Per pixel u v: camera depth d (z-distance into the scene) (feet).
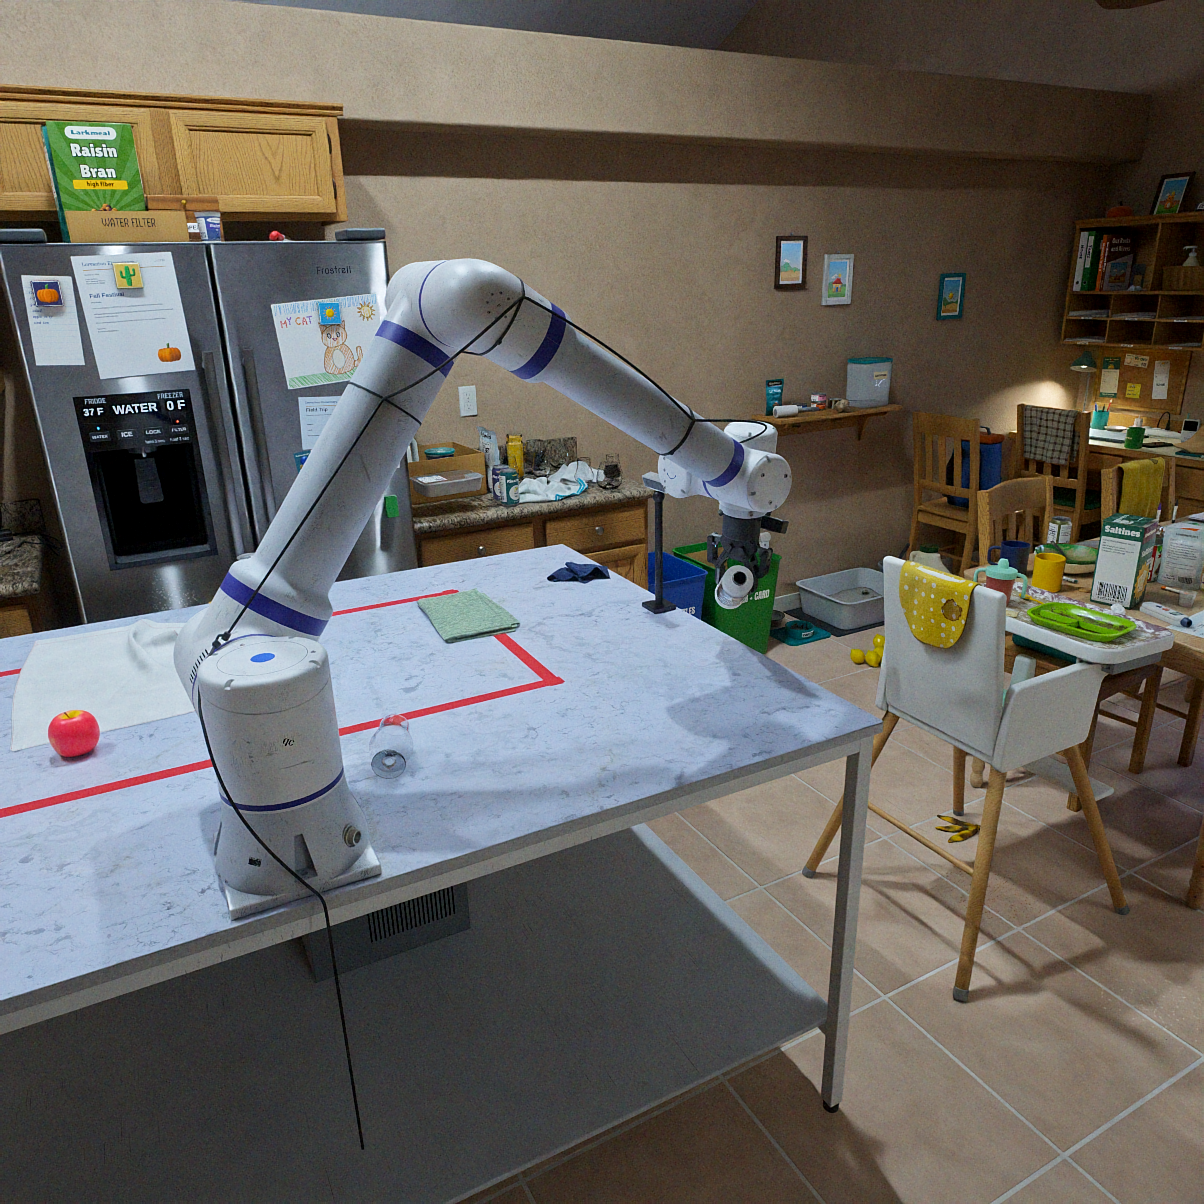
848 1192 5.605
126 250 7.035
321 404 8.058
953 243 14.650
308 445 8.106
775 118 11.852
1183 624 7.628
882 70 12.424
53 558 9.811
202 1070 5.694
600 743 4.994
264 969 6.519
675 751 4.888
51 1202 4.897
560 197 11.339
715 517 13.943
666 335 12.621
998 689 6.697
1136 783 9.892
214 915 3.717
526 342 3.995
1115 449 14.886
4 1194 4.948
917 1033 6.751
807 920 7.954
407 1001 6.193
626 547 10.840
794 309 13.530
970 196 14.536
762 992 6.184
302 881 3.705
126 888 3.900
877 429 15.026
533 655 6.179
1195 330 15.161
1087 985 7.153
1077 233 15.662
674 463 5.330
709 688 5.616
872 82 12.403
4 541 9.236
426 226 10.670
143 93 8.151
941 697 7.224
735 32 23.758
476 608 6.930
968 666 6.858
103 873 4.004
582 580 7.643
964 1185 5.627
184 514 8.177
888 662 7.659
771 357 13.581
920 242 14.316
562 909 7.049
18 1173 5.063
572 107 10.546
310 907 3.786
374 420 4.179
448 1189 4.906
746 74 11.476
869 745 5.199
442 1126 5.272
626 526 10.745
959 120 13.307
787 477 5.005
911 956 7.505
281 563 4.157
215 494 7.854
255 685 3.516
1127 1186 5.593
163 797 4.587
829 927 7.862
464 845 4.129
